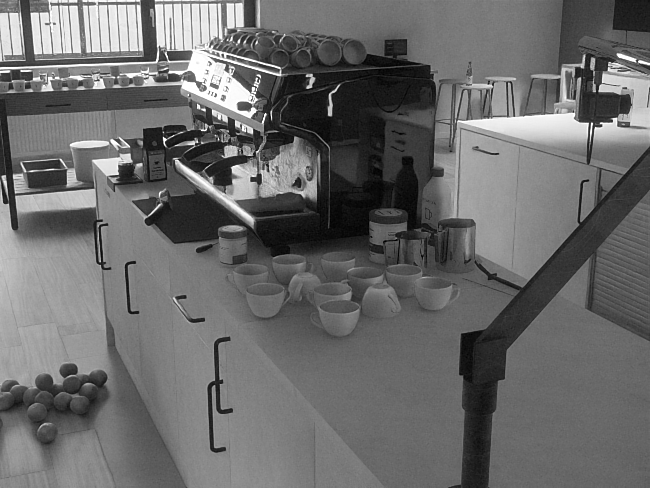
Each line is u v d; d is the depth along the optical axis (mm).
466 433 1359
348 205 2654
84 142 6734
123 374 3992
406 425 1667
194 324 2604
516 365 1922
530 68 9936
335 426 1664
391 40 9033
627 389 1810
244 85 2737
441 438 1620
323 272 2444
